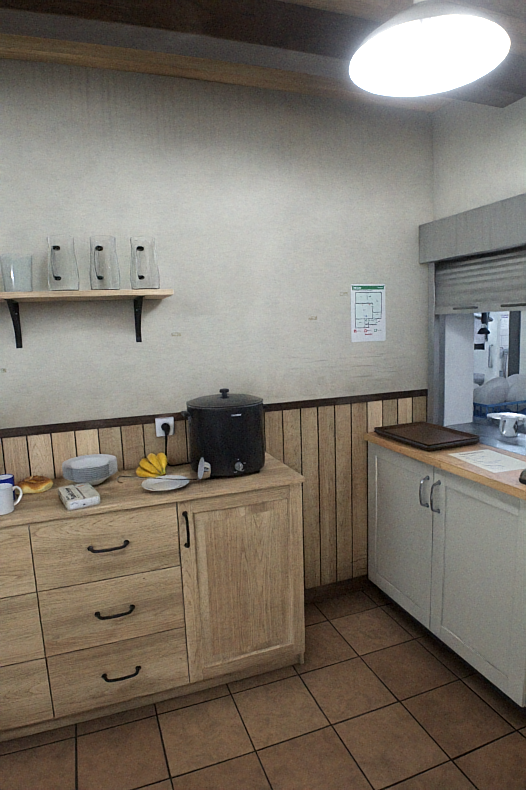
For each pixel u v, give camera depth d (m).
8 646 1.695
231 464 2.011
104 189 2.047
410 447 2.254
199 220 2.200
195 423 2.032
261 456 2.099
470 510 1.918
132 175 2.079
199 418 2.011
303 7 1.625
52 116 1.944
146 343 2.183
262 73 2.087
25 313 1.999
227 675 2.047
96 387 2.130
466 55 1.216
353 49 1.705
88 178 2.020
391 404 2.671
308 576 2.615
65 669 1.775
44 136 1.943
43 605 1.722
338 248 2.454
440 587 2.112
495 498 1.780
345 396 2.563
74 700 1.799
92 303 2.085
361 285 2.521
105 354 2.128
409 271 2.614
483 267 2.278
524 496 1.630
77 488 1.849
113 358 2.141
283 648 2.090
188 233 2.190
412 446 2.270
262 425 2.104
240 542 1.962
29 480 1.936
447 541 2.060
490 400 2.950
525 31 1.789
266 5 1.581
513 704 1.842
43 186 1.965
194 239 2.203
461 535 1.976
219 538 1.929
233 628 1.996
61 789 1.557
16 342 1.995
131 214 2.097
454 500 2.001
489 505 1.821
